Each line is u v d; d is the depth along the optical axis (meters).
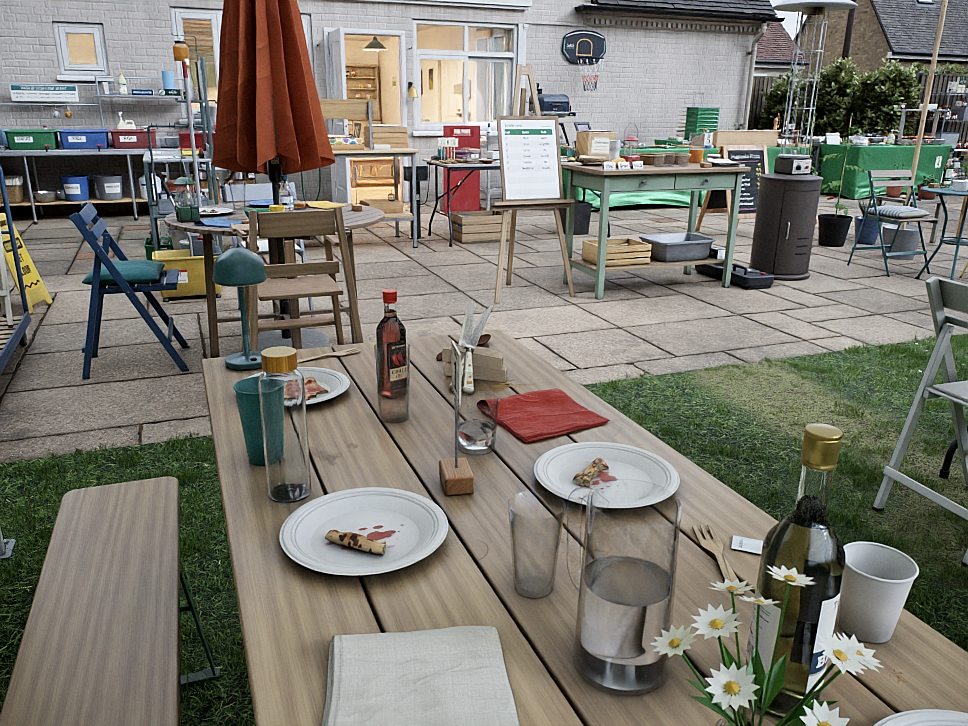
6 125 8.427
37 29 8.267
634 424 1.469
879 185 6.324
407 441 1.384
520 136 5.174
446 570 1.008
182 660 1.911
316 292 3.183
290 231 3.077
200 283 5.249
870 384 3.846
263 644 0.868
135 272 3.739
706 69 12.691
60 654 1.271
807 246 6.032
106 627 1.336
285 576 0.991
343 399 1.572
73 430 3.213
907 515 2.627
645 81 12.353
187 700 1.785
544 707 0.783
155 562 1.523
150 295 4.116
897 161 11.251
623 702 0.791
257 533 1.087
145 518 1.681
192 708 1.762
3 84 8.303
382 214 4.061
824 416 3.446
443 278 5.995
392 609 0.930
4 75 8.284
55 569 1.497
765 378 3.910
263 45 3.604
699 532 1.097
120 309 5.020
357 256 6.782
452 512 1.149
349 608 0.930
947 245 7.668
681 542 1.078
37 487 2.740
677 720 0.769
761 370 4.026
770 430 3.292
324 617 0.914
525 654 0.857
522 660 0.848
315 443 1.371
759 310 5.194
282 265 3.086
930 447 3.149
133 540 1.598
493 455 1.334
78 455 2.985
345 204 4.416
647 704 0.788
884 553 0.907
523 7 10.063
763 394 3.696
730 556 1.047
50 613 1.370
